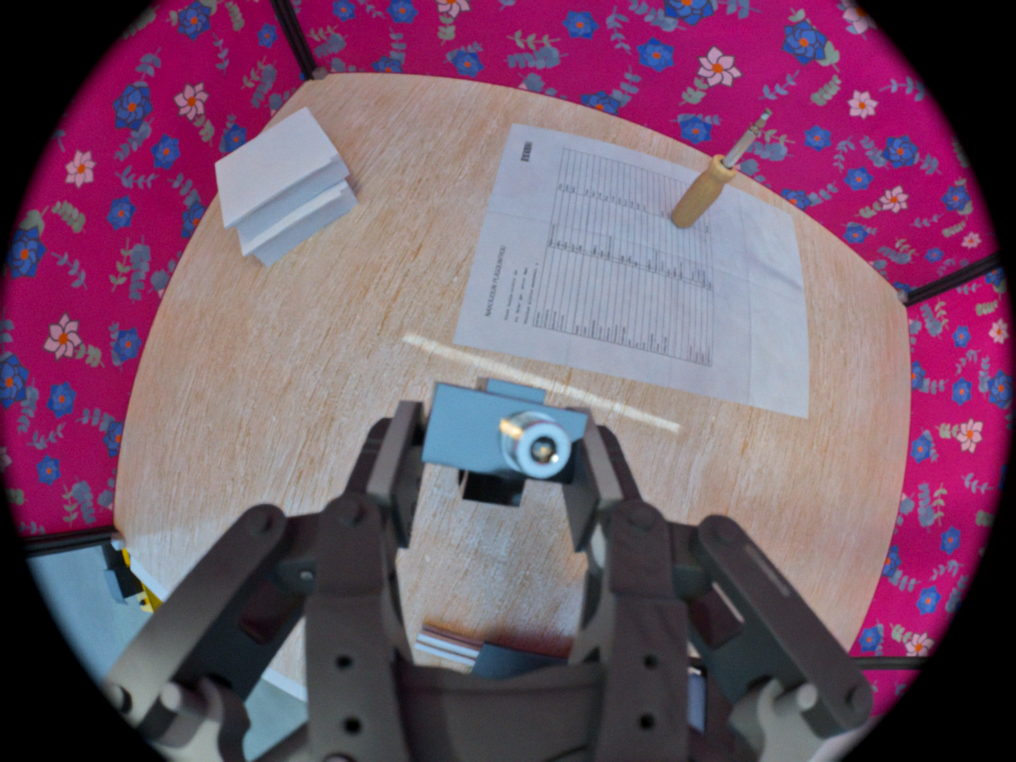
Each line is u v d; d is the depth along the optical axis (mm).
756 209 359
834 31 113
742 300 333
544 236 336
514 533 288
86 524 207
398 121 363
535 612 275
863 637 240
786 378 320
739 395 315
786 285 340
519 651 245
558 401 309
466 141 357
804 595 275
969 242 161
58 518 158
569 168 353
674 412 310
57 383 168
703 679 115
